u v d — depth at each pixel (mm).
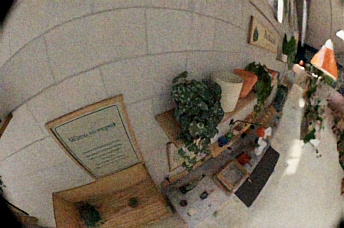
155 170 957
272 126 2217
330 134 2418
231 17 538
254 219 1230
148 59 440
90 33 252
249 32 715
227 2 457
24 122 159
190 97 408
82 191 533
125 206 679
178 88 434
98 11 223
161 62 481
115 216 578
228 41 640
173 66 527
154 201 760
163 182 1218
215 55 643
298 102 5231
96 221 448
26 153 172
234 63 803
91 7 198
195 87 438
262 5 619
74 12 168
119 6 254
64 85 273
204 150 525
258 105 846
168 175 1177
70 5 141
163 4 331
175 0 341
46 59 178
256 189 1789
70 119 324
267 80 731
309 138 2155
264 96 819
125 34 331
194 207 1070
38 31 99
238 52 763
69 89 294
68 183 434
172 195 1205
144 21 339
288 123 3540
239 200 1673
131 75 434
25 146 168
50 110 260
